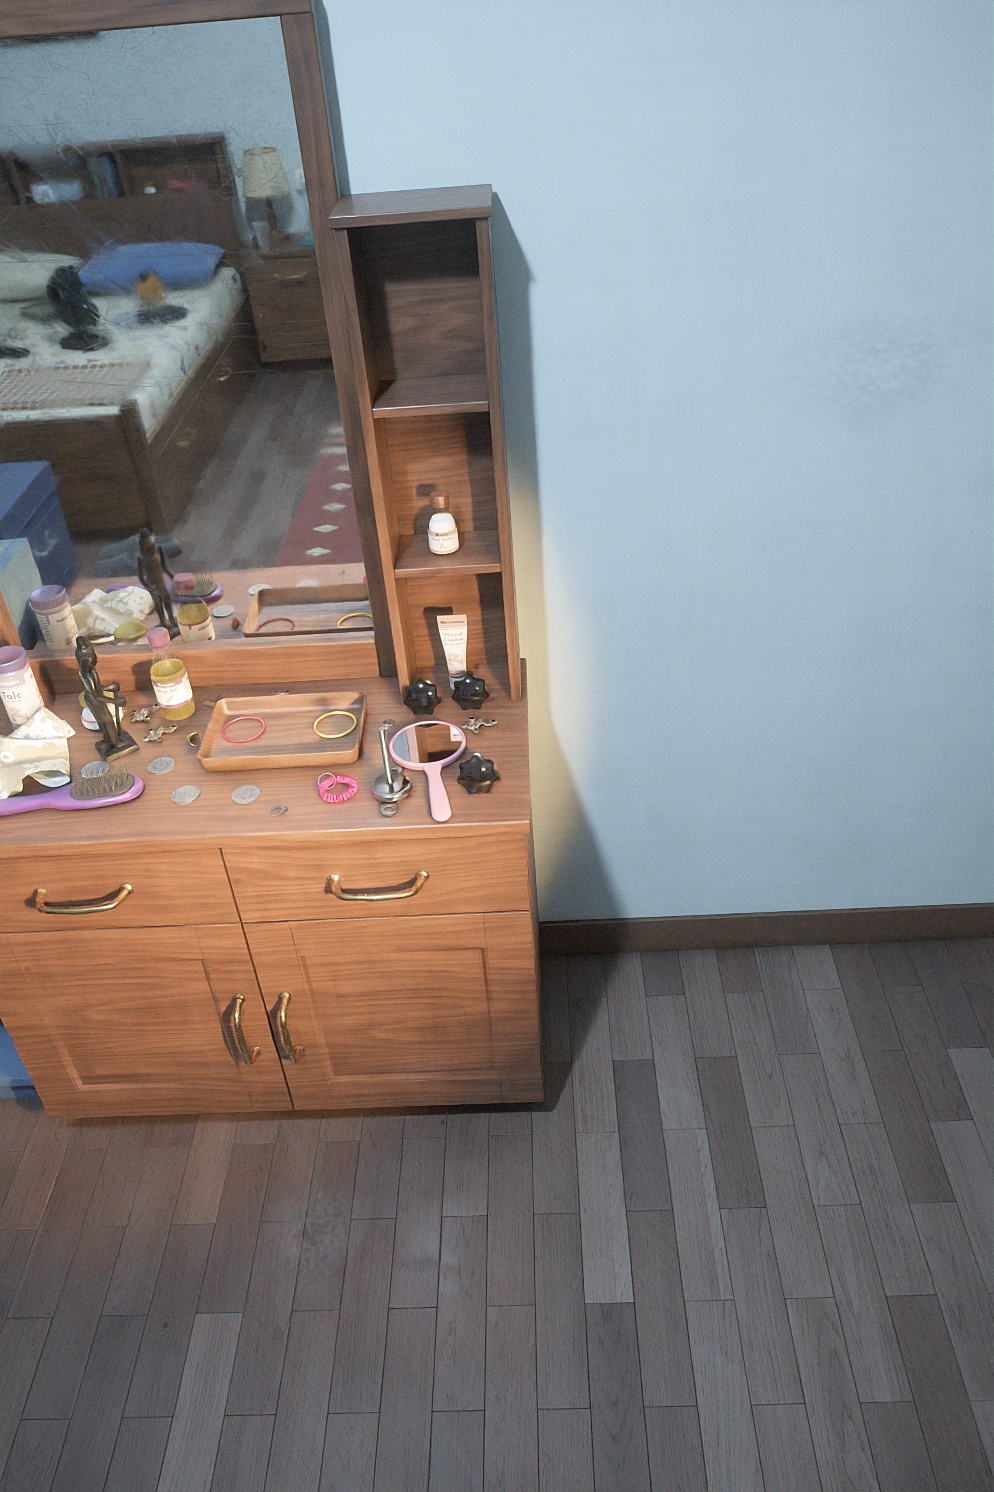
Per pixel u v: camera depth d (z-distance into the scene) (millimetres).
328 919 1692
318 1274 1810
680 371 1620
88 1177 1982
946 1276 1736
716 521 1757
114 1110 1971
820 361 1609
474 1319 1735
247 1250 1852
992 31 1372
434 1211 1883
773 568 1804
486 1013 1821
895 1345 1661
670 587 1826
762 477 1713
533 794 2083
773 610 1849
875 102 1418
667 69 1399
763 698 1951
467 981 1770
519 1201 1887
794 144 1446
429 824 1564
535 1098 1937
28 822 1630
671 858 2173
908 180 1470
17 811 1641
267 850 1608
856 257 1526
